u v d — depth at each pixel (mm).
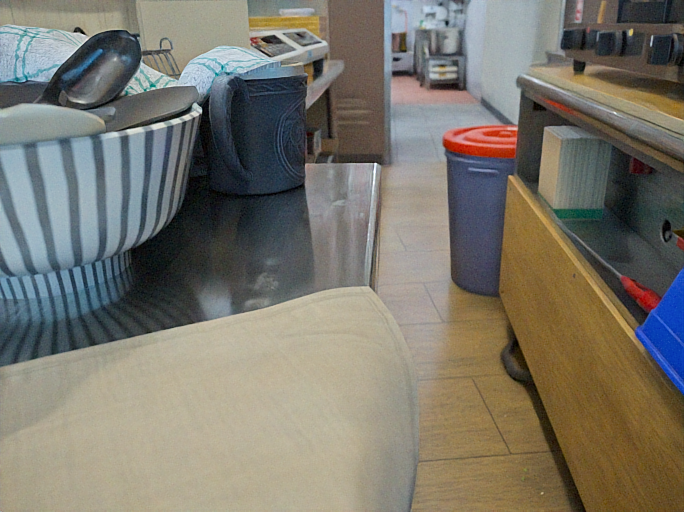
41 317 293
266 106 460
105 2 1580
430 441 1394
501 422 1452
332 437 199
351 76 3842
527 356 1458
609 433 916
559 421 1183
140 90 523
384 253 2523
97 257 295
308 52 1511
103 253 295
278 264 349
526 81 1486
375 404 227
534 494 1231
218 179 493
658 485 749
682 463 688
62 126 241
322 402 215
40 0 1286
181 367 244
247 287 320
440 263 2404
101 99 394
